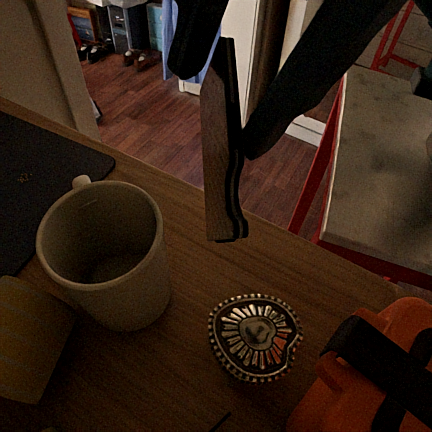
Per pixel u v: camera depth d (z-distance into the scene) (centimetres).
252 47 134.6
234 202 12.6
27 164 34.1
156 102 192.5
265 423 20.4
